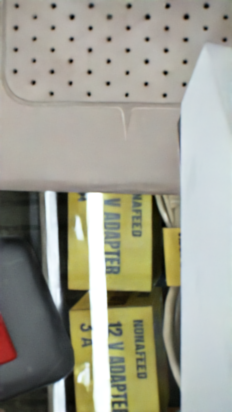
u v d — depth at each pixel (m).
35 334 0.230
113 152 0.209
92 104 0.210
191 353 0.063
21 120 0.212
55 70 0.210
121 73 0.208
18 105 0.212
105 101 0.209
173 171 0.207
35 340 0.230
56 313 0.234
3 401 0.236
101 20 0.208
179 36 0.206
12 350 0.230
